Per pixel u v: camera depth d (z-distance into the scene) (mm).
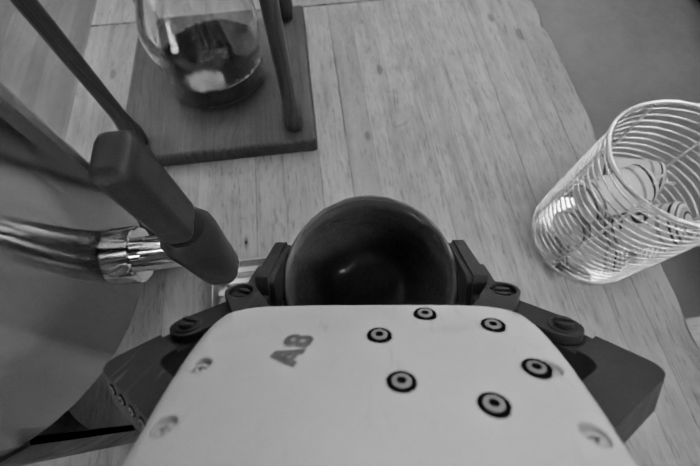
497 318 107
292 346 95
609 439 70
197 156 495
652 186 343
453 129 532
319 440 67
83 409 393
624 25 1918
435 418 70
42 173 165
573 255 415
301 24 583
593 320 420
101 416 390
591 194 352
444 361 87
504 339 96
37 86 1823
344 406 74
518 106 547
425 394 76
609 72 1791
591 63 1817
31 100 1787
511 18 623
